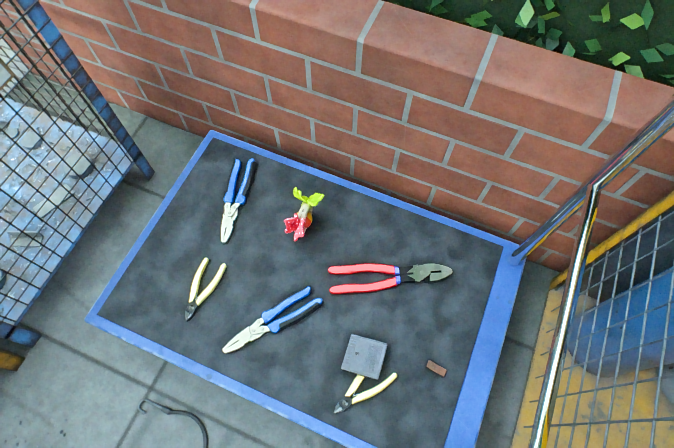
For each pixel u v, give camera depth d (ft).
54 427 3.090
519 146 2.546
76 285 3.508
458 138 2.696
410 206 3.184
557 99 2.197
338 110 2.936
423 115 2.649
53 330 3.364
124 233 3.691
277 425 3.096
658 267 2.795
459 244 3.053
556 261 3.426
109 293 2.922
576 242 1.952
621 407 3.128
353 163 3.413
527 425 3.081
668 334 2.326
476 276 2.959
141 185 3.877
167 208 3.166
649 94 2.210
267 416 3.119
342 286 2.890
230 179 3.210
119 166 3.573
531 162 2.617
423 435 2.567
